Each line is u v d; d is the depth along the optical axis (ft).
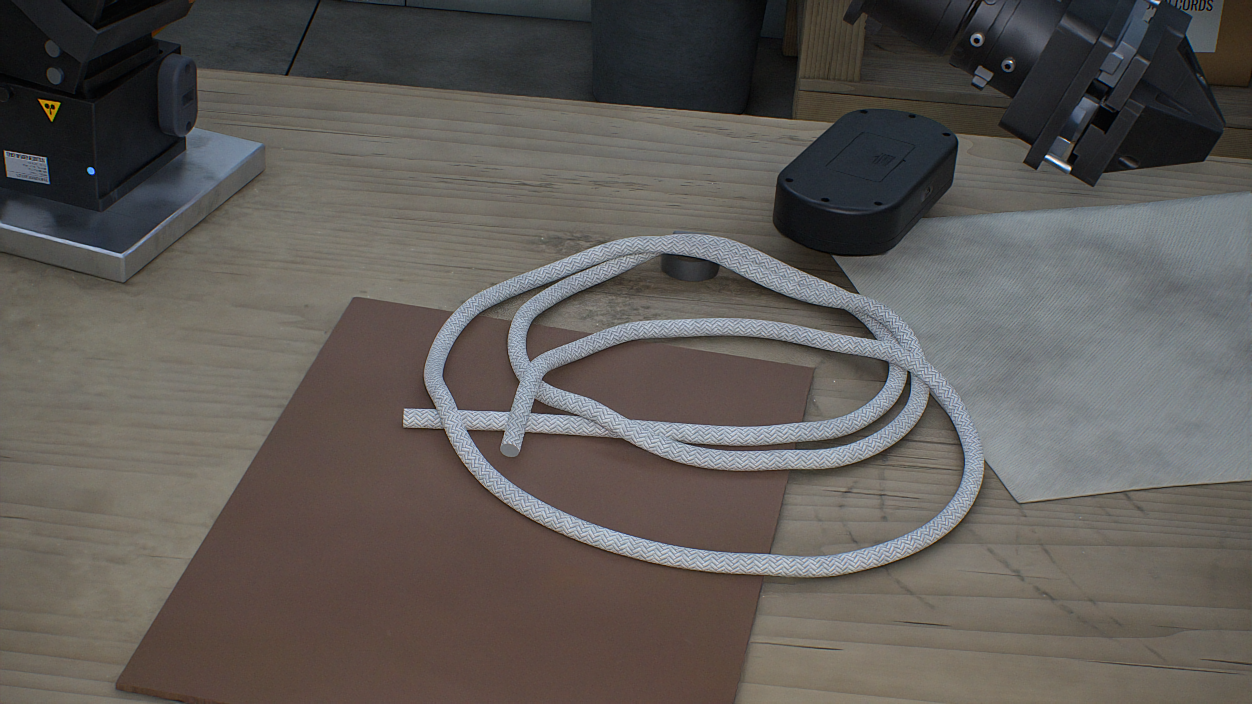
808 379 4.104
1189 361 4.280
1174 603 3.625
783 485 3.807
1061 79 3.416
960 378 4.165
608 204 4.671
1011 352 4.261
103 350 4.051
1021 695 3.400
